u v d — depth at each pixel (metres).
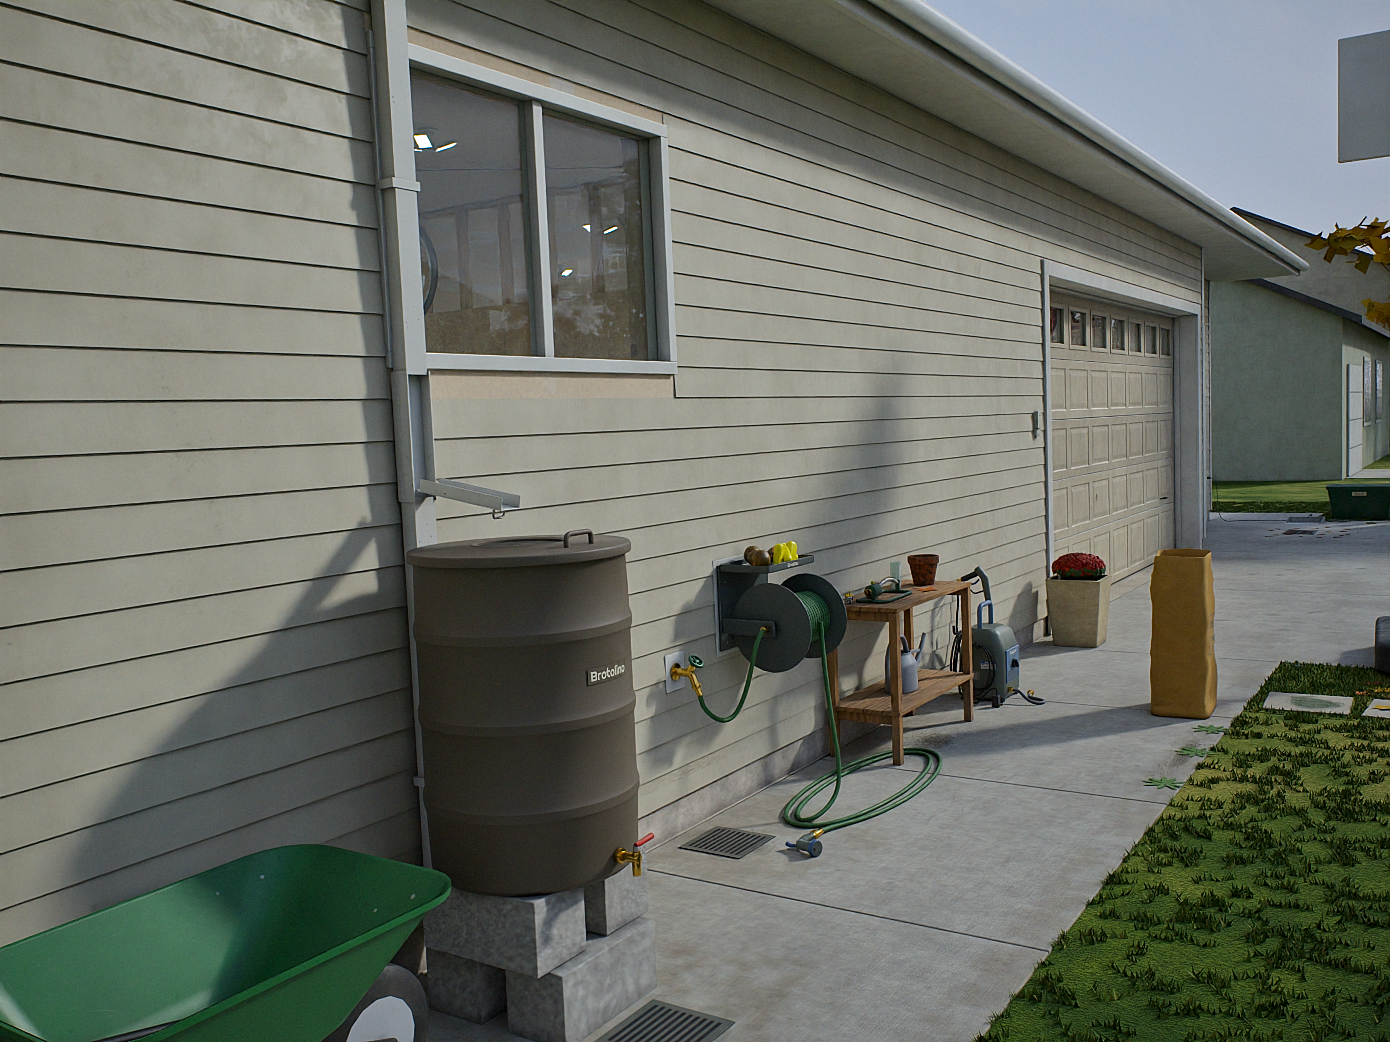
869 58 5.456
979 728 5.921
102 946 2.494
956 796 4.880
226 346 2.908
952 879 4.009
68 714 2.594
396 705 3.374
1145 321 11.419
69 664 2.594
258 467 2.990
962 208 6.891
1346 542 12.971
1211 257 13.359
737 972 3.394
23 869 2.520
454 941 3.119
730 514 4.842
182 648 2.820
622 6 4.213
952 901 3.827
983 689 6.410
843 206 5.647
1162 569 5.931
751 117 4.948
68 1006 2.402
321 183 3.144
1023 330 7.806
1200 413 12.386
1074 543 9.578
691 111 4.573
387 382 3.333
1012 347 7.632
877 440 5.971
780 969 3.401
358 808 3.263
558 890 3.003
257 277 2.983
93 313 2.635
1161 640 5.969
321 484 3.147
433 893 2.610
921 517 6.443
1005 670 6.421
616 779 3.089
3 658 2.482
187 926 2.644
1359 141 7.152
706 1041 3.011
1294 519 15.391
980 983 3.268
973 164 7.036
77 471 2.609
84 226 2.614
